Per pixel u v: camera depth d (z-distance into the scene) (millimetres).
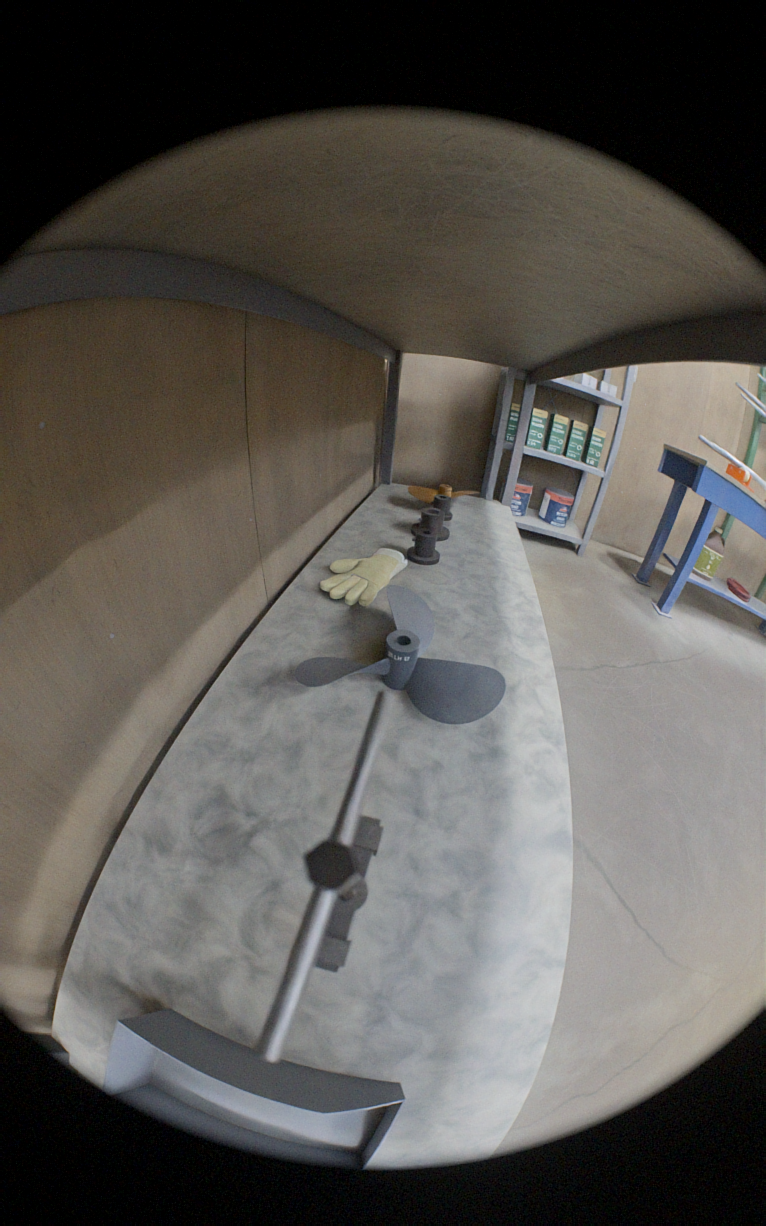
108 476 290
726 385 762
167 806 387
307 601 787
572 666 933
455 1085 102
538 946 268
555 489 1568
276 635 690
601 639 1048
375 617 757
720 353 109
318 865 108
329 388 823
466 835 404
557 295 255
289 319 409
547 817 420
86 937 183
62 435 196
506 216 98
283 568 886
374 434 1422
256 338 439
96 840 320
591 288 191
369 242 194
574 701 826
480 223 123
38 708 243
